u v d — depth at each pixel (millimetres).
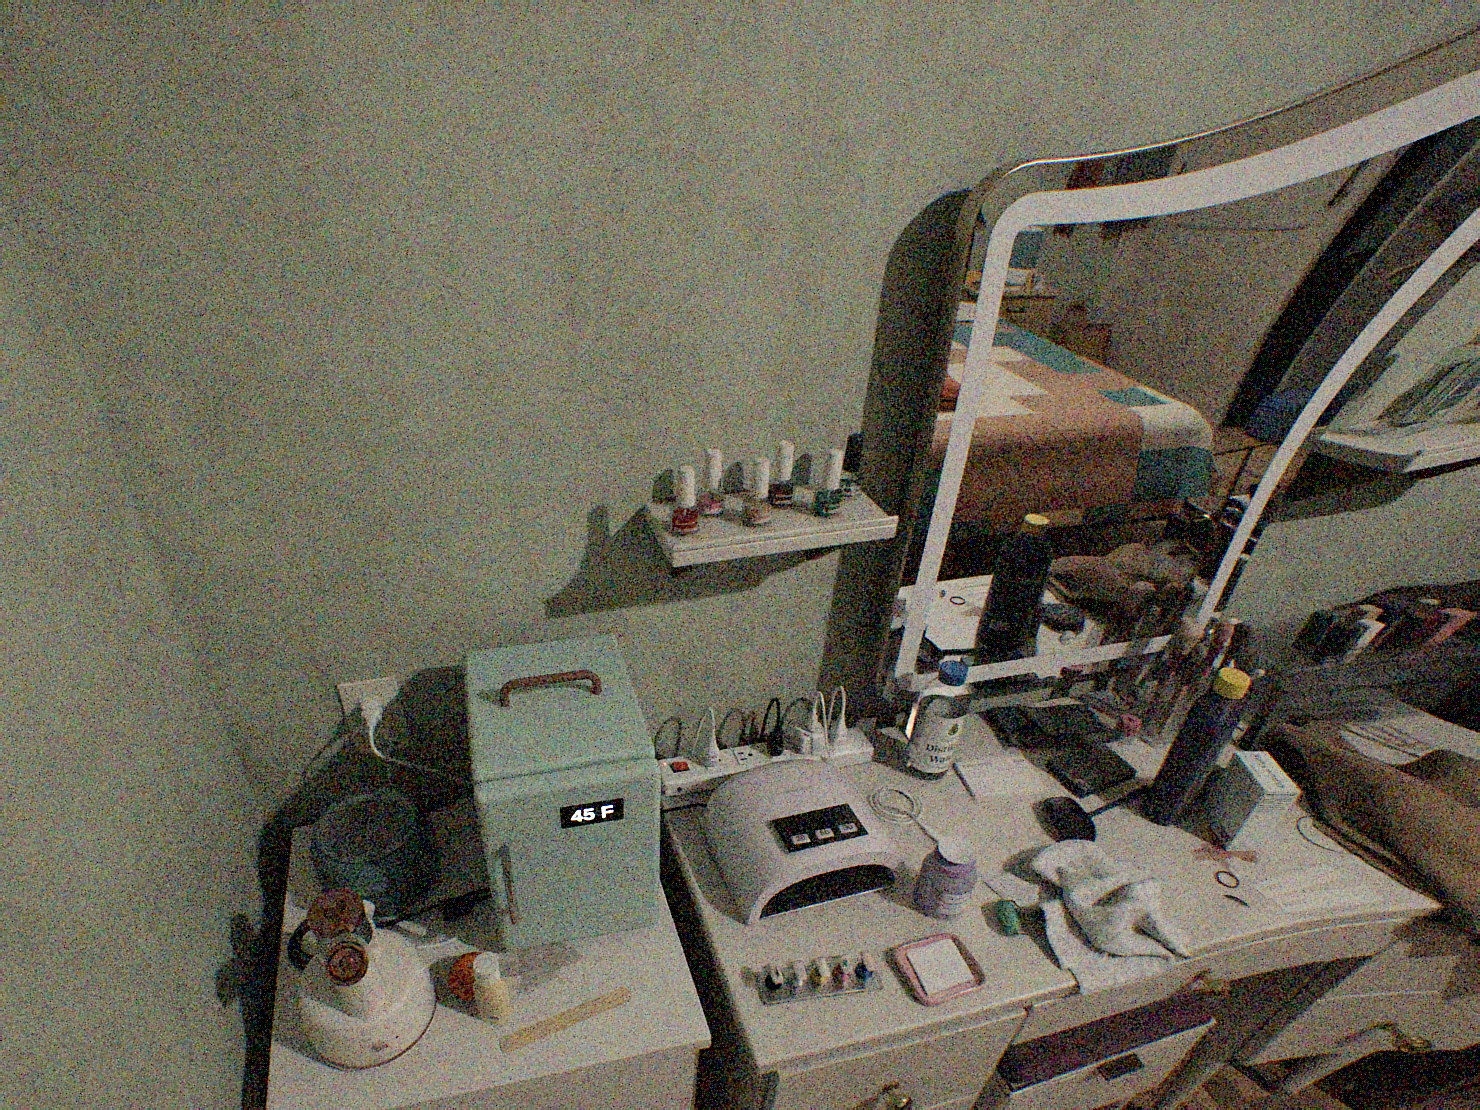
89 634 677
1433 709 1262
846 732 1141
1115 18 746
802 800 991
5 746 527
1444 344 1053
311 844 972
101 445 748
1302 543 1223
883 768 1165
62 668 622
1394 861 997
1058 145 791
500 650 949
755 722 1201
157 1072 667
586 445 884
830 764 1153
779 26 682
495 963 821
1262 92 818
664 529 888
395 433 833
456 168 699
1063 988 891
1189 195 788
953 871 918
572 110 689
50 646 607
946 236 824
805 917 970
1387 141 815
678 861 1065
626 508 941
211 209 675
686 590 1029
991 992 887
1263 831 1000
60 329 690
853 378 903
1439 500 1226
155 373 745
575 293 787
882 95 730
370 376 793
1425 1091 1405
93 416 737
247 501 842
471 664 928
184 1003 751
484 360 808
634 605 1026
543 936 915
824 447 948
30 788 550
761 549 868
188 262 696
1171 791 1031
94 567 704
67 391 688
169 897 761
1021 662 1150
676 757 1145
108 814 664
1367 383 1061
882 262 829
